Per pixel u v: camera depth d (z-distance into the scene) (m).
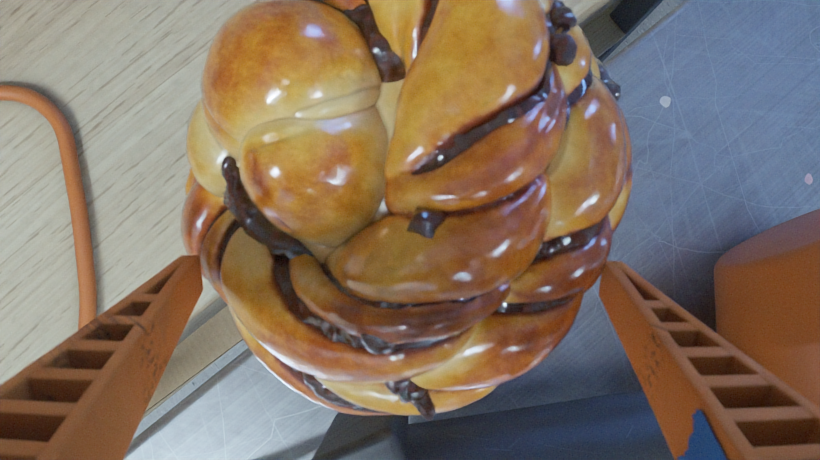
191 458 0.221
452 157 0.108
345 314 0.117
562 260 0.117
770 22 0.248
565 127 0.115
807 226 0.199
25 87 0.226
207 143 0.128
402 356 0.118
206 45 0.235
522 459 0.179
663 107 0.242
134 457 0.220
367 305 0.117
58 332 0.222
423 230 0.106
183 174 0.230
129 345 0.103
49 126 0.229
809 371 0.172
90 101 0.230
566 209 0.114
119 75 0.232
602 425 0.183
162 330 0.116
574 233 0.117
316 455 0.169
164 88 0.232
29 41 0.231
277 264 0.135
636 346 0.120
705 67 0.244
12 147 0.227
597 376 0.231
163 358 0.116
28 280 0.223
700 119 0.242
